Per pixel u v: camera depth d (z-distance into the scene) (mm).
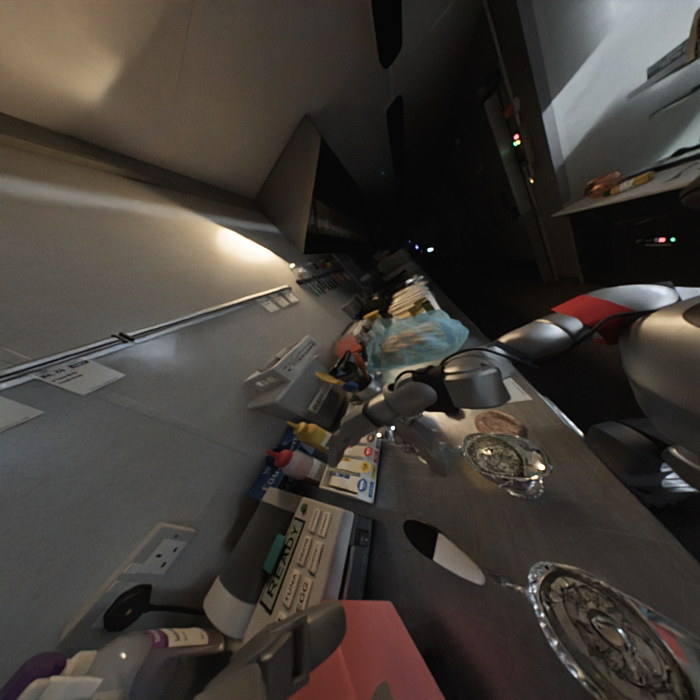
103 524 335
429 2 863
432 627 205
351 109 1142
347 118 1186
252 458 556
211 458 488
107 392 415
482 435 263
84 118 595
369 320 1489
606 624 150
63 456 340
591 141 1119
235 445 540
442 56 1177
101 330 459
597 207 1009
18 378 344
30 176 508
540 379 1122
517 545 220
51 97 529
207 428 514
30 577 274
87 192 593
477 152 1623
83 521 323
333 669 129
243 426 582
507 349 257
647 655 133
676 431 223
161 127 719
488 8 999
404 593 236
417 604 223
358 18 766
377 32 816
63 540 304
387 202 3351
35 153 544
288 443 586
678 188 709
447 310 934
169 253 693
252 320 820
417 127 1736
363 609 176
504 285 2465
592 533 201
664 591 159
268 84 791
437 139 2209
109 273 528
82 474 345
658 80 884
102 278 511
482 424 350
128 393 438
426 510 295
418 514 297
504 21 980
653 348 181
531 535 221
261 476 514
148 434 429
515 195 1539
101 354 435
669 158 1014
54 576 286
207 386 565
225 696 77
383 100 1222
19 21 422
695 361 157
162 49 563
